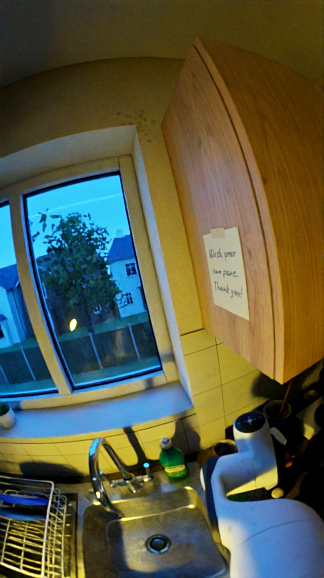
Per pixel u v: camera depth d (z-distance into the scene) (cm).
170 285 51.1
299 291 23.0
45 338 60.2
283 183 21.1
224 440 52.5
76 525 25.9
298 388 67.2
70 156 51.6
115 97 42.1
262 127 19.9
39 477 43.7
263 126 19.9
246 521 10.4
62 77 36.4
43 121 38.2
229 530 10.4
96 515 34.7
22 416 54.8
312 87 22.4
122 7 16.4
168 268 50.6
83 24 19.7
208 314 48.1
